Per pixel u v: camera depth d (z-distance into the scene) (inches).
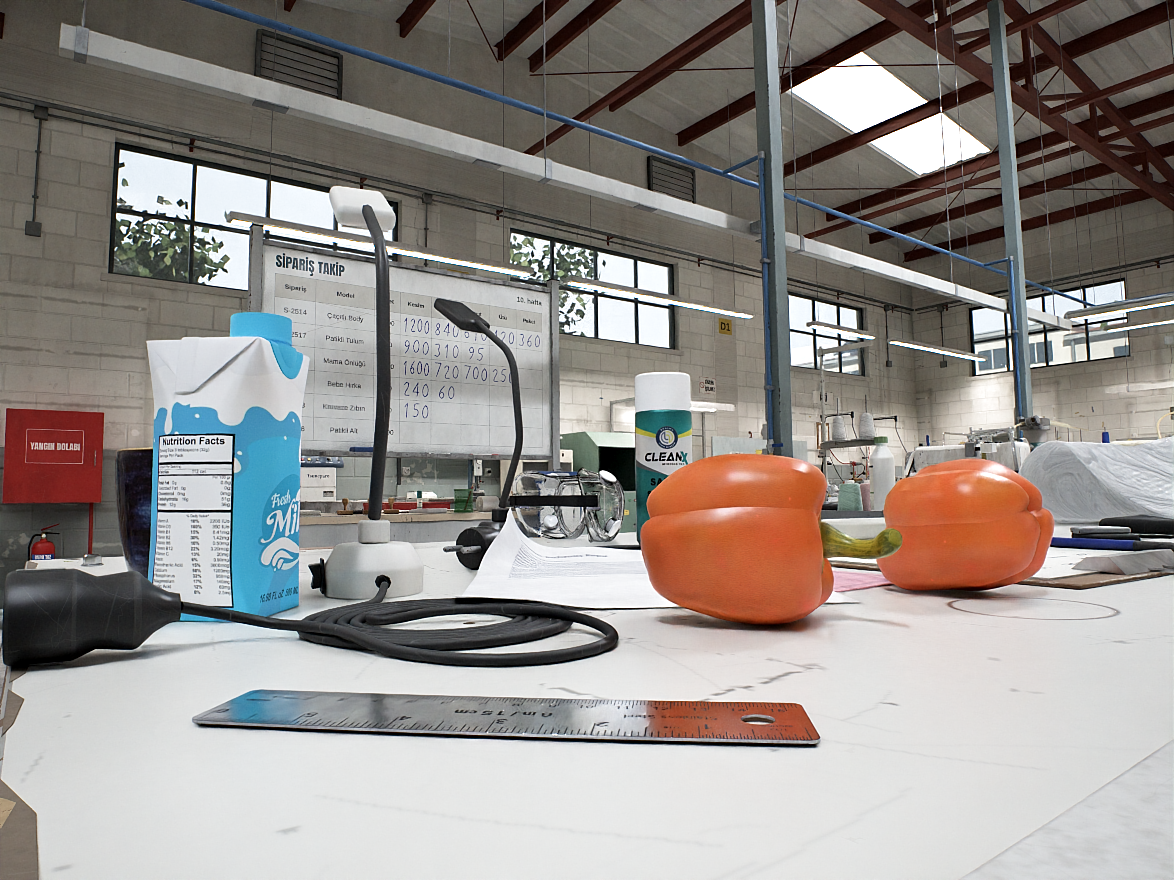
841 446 128.38
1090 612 13.67
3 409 208.12
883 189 408.71
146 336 230.86
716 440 219.25
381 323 17.35
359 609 14.36
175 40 240.45
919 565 16.09
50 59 219.22
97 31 227.21
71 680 9.41
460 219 298.37
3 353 208.89
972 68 235.30
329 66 269.26
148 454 16.14
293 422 15.13
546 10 283.95
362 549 17.20
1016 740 6.81
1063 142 338.58
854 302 452.49
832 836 5.00
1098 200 396.60
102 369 223.31
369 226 18.94
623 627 13.09
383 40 283.73
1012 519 15.12
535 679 9.47
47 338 215.45
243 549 13.89
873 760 6.41
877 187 407.16
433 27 294.77
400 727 7.29
